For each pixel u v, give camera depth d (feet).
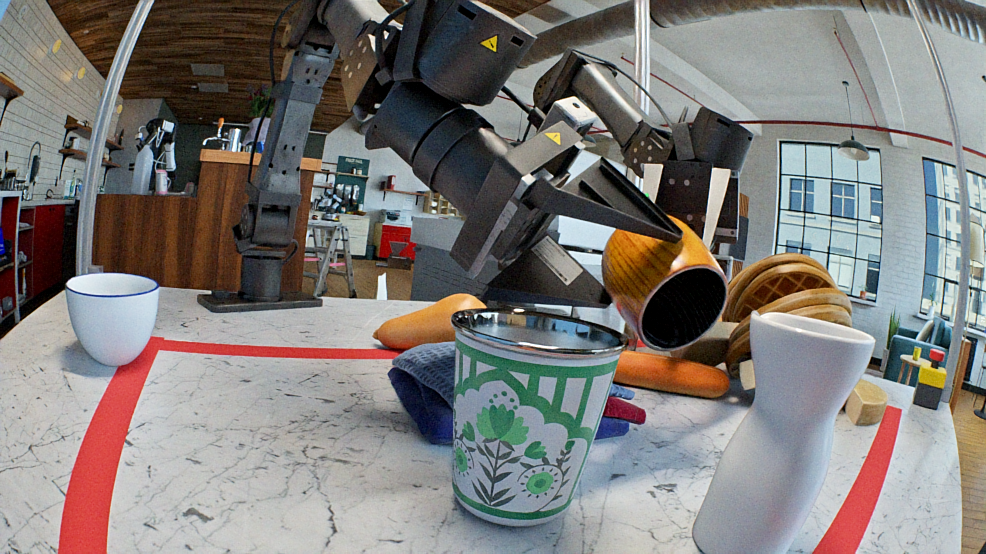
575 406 0.579
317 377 1.163
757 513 0.468
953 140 0.913
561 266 1.122
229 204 4.896
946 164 8.389
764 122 16.054
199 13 8.302
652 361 1.421
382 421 0.968
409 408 1.038
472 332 0.588
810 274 1.418
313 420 0.898
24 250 5.034
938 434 0.668
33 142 5.406
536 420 0.572
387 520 0.599
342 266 25.295
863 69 8.724
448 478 0.764
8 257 3.700
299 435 0.814
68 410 0.492
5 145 3.195
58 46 4.349
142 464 0.500
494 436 0.590
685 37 12.803
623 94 1.947
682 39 13.036
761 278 1.563
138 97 15.331
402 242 28.900
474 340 0.589
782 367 0.482
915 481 0.483
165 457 0.558
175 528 0.395
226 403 0.859
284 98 1.608
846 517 0.504
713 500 0.555
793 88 13.436
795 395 0.470
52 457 0.316
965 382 6.657
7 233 3.737
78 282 0.796
